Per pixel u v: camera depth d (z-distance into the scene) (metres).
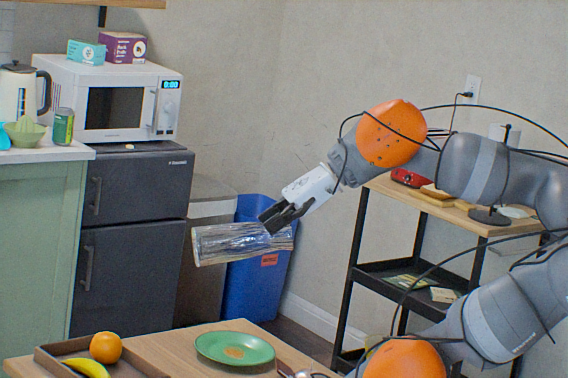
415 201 4.041
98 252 4.142
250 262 4.929
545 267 2.004
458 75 4.404
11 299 3.892
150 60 4.727
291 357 2.864
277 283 5.081
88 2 4.167
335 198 4.949
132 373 2.628
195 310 4.811
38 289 3.951
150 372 2.619
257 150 5.258
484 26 4.298
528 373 4.243
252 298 5.011
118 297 4.262
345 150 2.307
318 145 5.008
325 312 5.033
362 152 2.331
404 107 2.334
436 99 4.493
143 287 4.326
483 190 2.331
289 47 5.109
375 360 2.105
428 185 4.085
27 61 4.362
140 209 4.208
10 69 3.892
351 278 4.321
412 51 4.571
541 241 4.093
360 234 4.289
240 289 4.961
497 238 4.312
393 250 4.713
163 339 2.850
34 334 3.996
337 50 4.885
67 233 3.951
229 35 4.956
